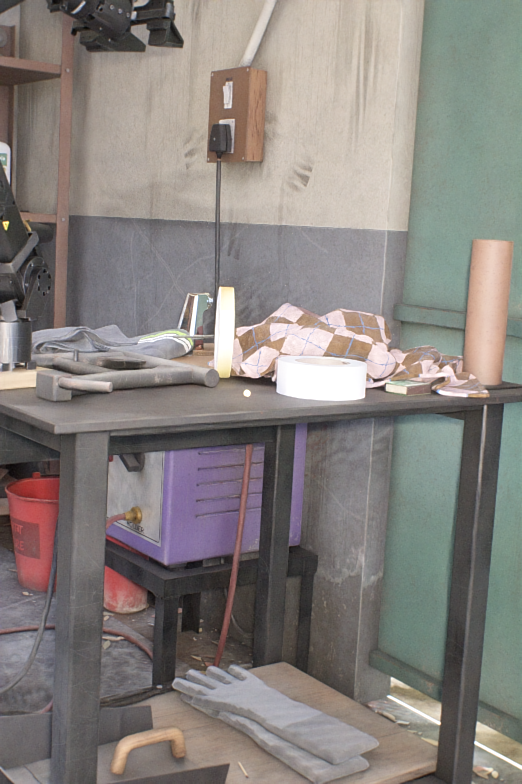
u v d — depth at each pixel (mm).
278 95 2358
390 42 2077
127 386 1319
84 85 3057
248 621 2522
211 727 1702
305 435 2204
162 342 1603
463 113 2009
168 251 2738
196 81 2608
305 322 1531
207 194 2589
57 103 3193
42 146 3283
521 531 1937
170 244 2729
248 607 2520
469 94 1995
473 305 1523
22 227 1284
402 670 2163
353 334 1441
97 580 1197
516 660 1958
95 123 3014
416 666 2163
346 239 2199
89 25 1412
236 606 2559
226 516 2117
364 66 2137
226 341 1419
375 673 2261
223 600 2601
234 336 1553
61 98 3013
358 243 2171
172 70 2691
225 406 1243
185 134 2655
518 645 1953
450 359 1619
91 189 3047
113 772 1519
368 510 2183
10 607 2694
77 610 1188
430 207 2084
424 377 1434
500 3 1930
